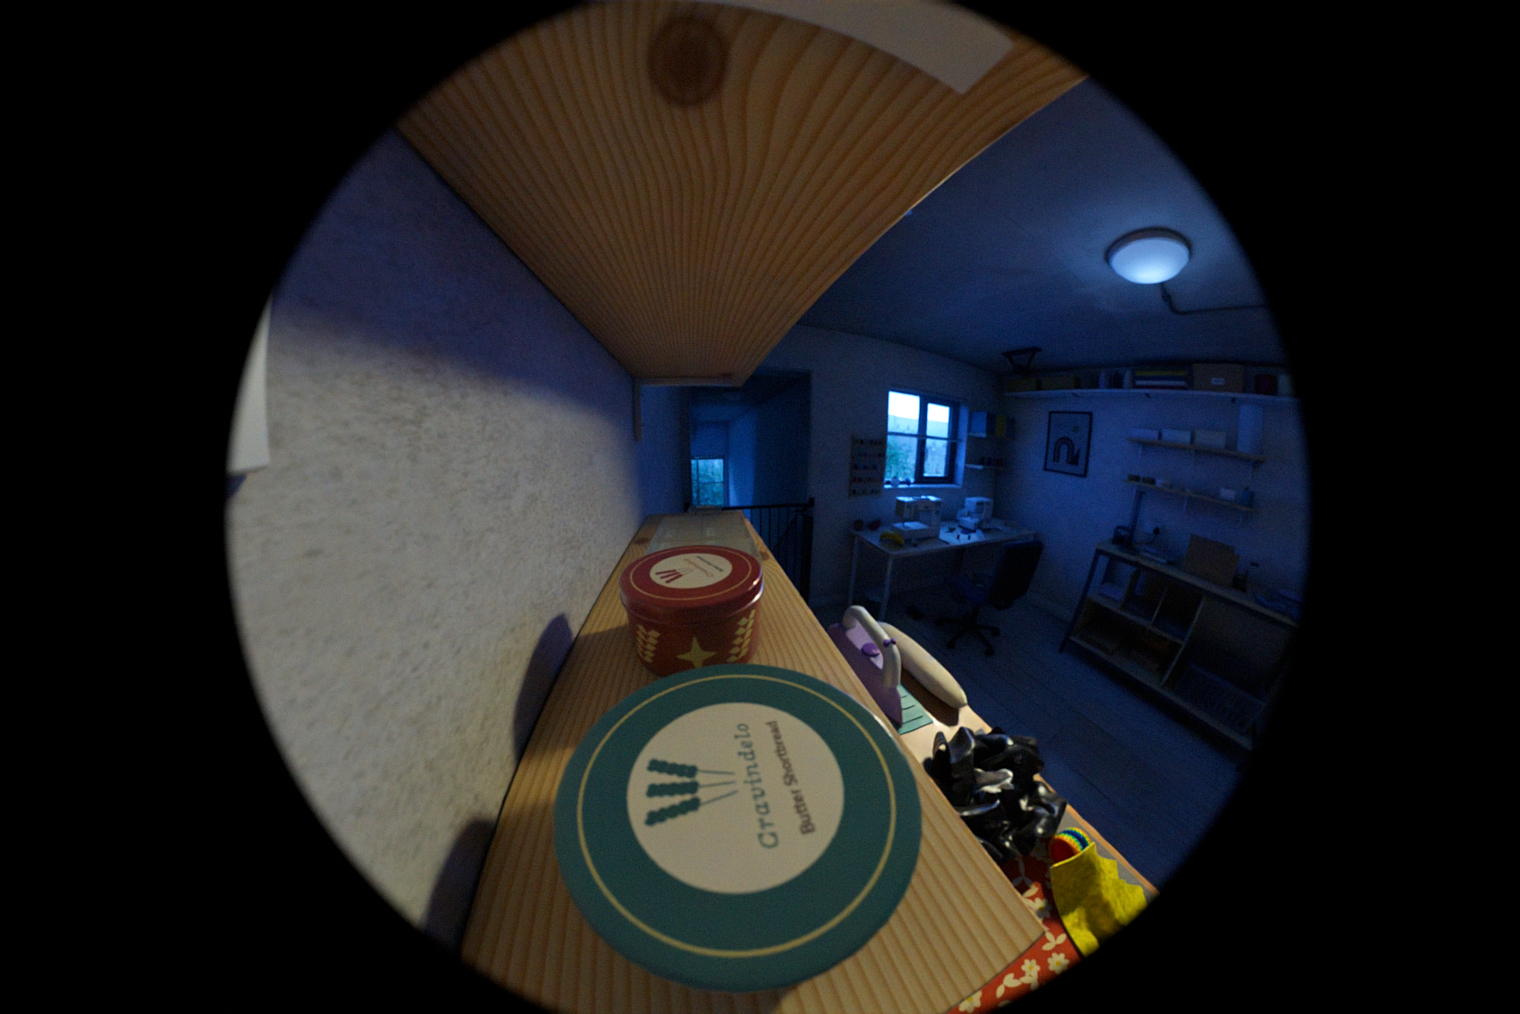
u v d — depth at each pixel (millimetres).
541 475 166
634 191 77
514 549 131
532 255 100
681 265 143
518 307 114
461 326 75
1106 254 460
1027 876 132
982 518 2245
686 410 1863
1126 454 1349
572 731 116
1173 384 819
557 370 178
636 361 347
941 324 1584
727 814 57
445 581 77
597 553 272
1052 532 2090
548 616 161
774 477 3777
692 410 5062
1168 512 1038
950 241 773
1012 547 1466
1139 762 539
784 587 292
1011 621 2045
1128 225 291
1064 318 1021
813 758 76
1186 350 622
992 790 247
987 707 1269
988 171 392
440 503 77
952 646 1821
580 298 162
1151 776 436
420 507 66
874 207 90
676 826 52
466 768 58
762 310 217
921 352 2165
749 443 5411
